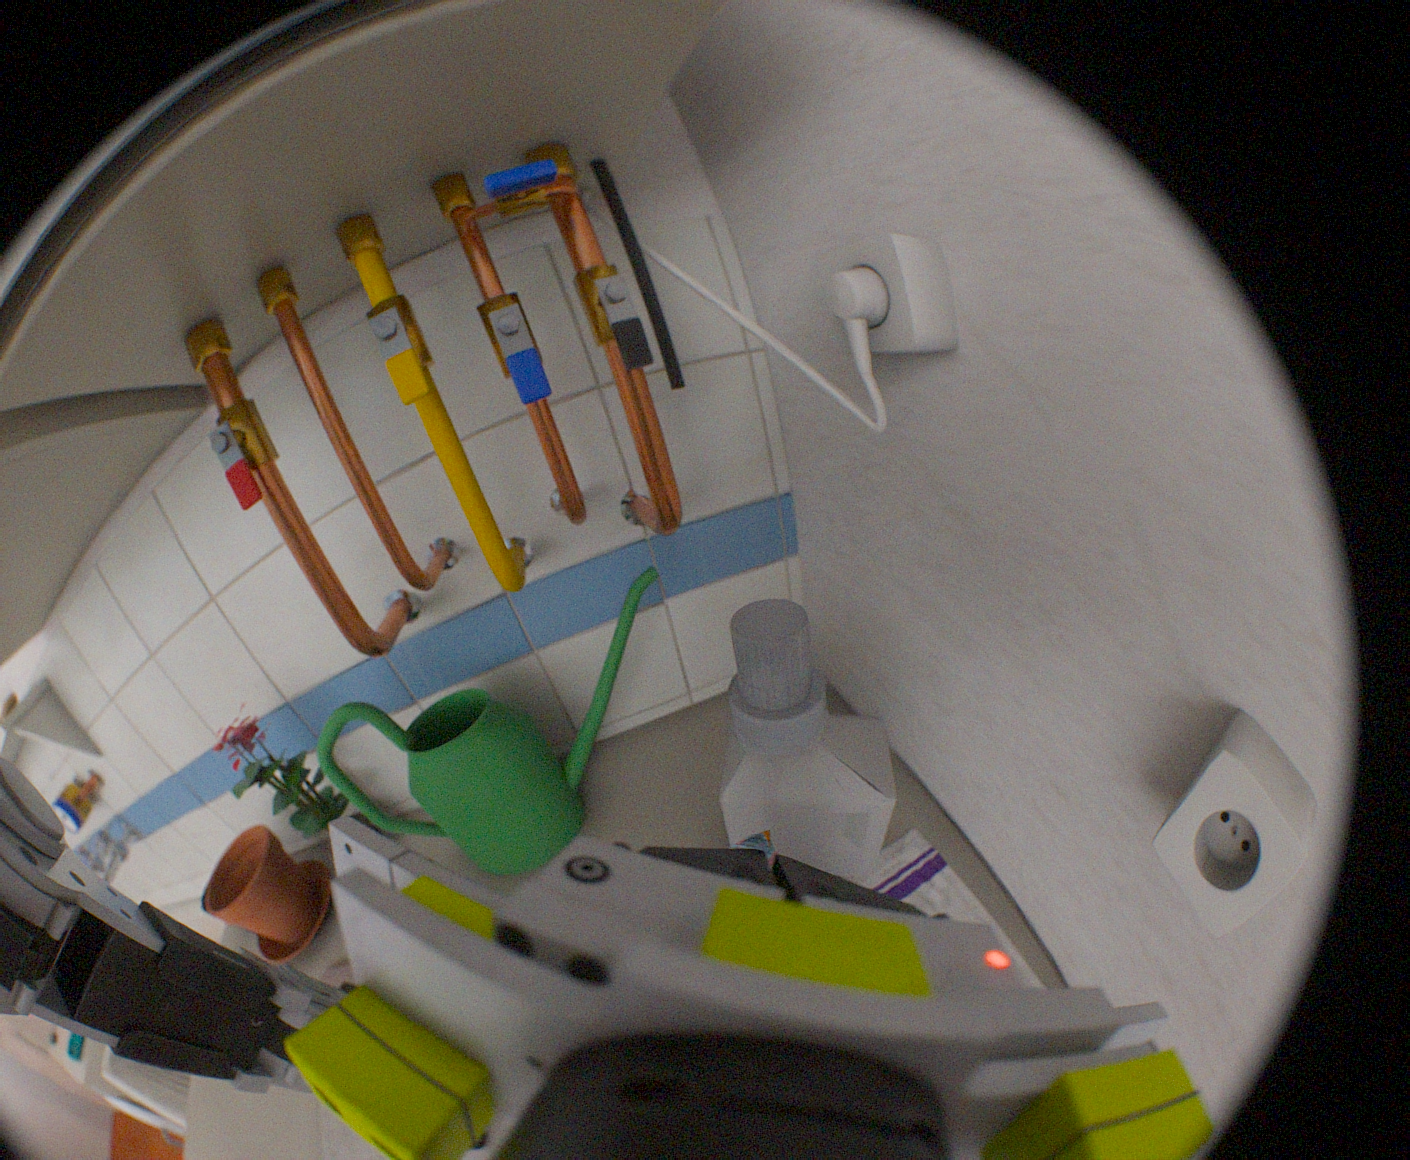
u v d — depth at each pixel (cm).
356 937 5.7
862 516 31.2
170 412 18.5
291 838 55.3
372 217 13.4
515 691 48.4
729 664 52.2
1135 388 5.4
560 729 52.9
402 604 38.3
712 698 54.3
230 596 34.0
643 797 45.9
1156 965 8.0
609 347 21.8
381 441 30.5
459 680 46.1
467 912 6.8
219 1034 11.7
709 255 25.2
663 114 14.9
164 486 25.0
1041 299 7.2
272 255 11.5
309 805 45.4
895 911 6.9
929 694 30.9
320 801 44.0
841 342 18.7
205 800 47.6
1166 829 7.6
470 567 39.3
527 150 12.0
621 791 47.6
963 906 25.1
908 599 29.6
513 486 35.7
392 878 8.0
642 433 25.4
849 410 19.7
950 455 19.0
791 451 37.0
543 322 27.6
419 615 40.8
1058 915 18.0
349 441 21.9
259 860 44.8
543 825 40.6
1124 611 10.9
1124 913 11.7
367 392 27.7
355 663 42.3
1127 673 11.5
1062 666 16.2
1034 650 18.2
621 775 49.4
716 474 38.4
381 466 31.8
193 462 25.2
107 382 9.5
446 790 35.1
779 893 7.0
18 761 30.6
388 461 31.7
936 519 23.0
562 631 45.3
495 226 21.5
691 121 14.9
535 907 6.0
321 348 24.0
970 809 28.4
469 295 24.8
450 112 6.7
